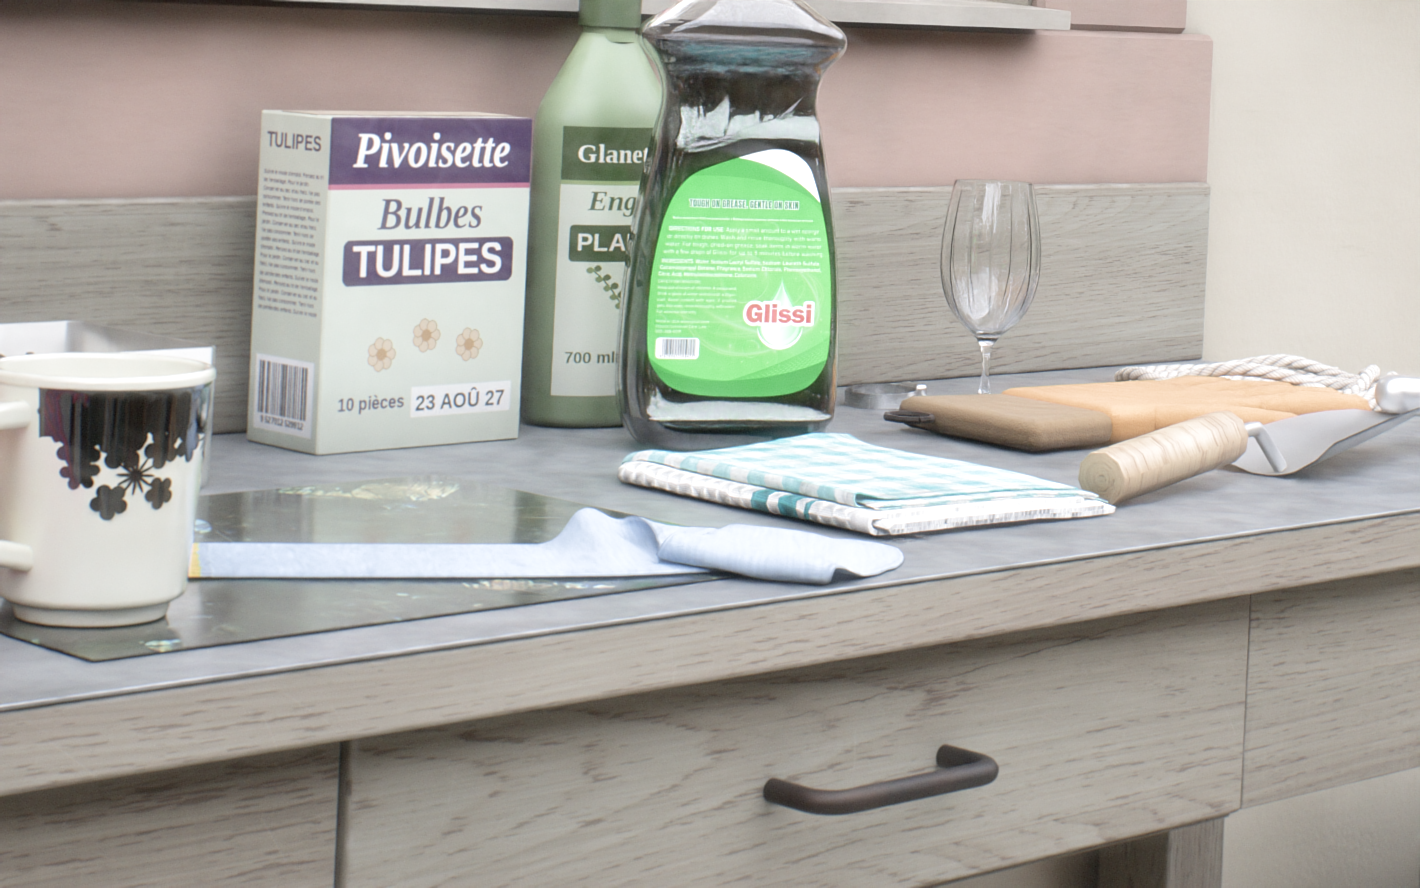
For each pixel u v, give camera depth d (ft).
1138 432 5.823
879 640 4.365
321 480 5.010
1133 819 4.902
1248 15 7.523
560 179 5.703
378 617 3.937
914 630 4.413
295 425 5.298
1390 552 5.208
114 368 3.992
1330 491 5.386
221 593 4.042
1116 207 7.095
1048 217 6.935
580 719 4.104
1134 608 4.750
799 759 4.387
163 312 5.354
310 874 3.824
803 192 5.537
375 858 3.879
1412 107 8.006
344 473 5.091
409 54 5.739
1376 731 5.364
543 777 4.064
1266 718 5.148
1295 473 5.579
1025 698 4.715
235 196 5.459
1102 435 5.766
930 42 6.700
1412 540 5.251
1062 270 6.973
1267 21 7.575
